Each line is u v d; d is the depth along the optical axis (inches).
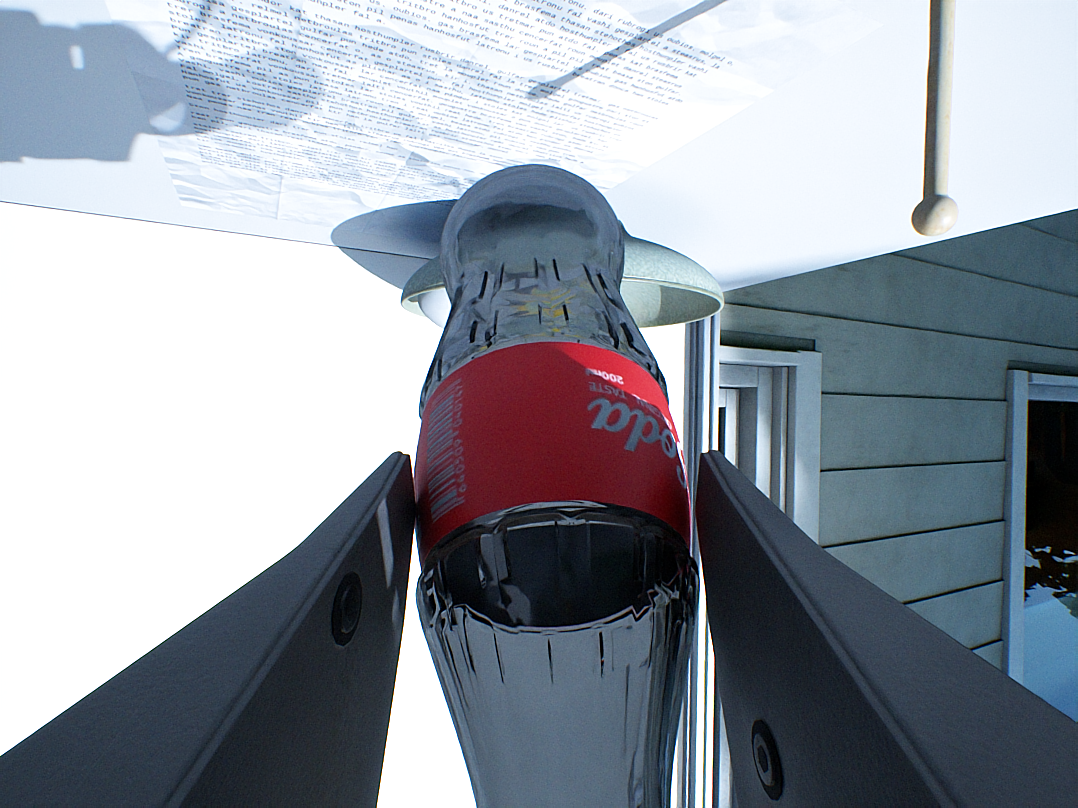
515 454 3.34
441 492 3.51
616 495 3.25
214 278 21.88
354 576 2.72
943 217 6.83
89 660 20.27
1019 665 56.90
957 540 52.46
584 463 3.30
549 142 14.12
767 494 42.25
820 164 15.14
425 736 25.76
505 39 10.18
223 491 22.08
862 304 45.85
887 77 11.16
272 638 2.12
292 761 2.18
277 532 22.95
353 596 2.68
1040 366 59.93
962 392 52.90
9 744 19.31
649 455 3.53
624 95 11.94
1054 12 9.28
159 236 21.07
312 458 23.51
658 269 15.76
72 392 19.98
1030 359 58.52
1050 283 60.65
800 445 41.54
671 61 10.74
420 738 25.65
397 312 25.01
